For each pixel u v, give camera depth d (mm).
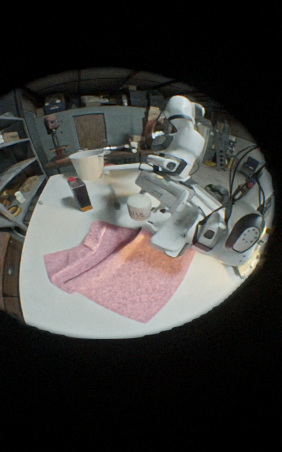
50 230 495
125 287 263
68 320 145
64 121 1914
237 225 107
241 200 143
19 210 810
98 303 216
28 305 172
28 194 1036
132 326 118
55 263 352
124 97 1536
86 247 400
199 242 177
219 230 163
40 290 247
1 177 722
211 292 147
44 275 307
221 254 132
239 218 107
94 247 386
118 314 174
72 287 258
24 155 1309
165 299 194
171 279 256
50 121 966
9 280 327
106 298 233
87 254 371
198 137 167
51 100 1442
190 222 223
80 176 842
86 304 215
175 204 235
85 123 2123
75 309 193
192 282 221
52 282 279
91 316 169
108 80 1216
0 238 456
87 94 2374
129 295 235
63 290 257
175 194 240
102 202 630
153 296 216
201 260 283
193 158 206
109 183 793
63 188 804
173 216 269
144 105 1790
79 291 251
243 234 89
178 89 1204
